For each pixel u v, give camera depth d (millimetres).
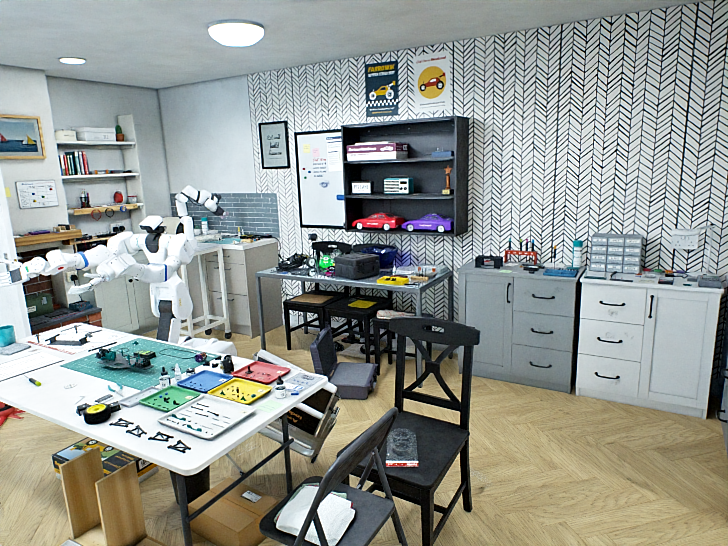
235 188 5180
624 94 3297
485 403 3388
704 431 2952
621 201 3431
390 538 2209
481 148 3835
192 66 4327
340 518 1658
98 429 1743
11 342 2624
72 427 1779
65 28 3047
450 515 2337
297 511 1662
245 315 4806
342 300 4355
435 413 3280
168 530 2310
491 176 3840
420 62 3936
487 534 2211
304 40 3568
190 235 4489
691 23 3048
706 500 2372
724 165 3108
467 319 3727
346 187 4217
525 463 2710
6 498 2583
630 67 3250
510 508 2368
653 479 2538
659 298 3062
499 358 3663
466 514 2340
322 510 1682
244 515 2190
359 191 4229
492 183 3846
